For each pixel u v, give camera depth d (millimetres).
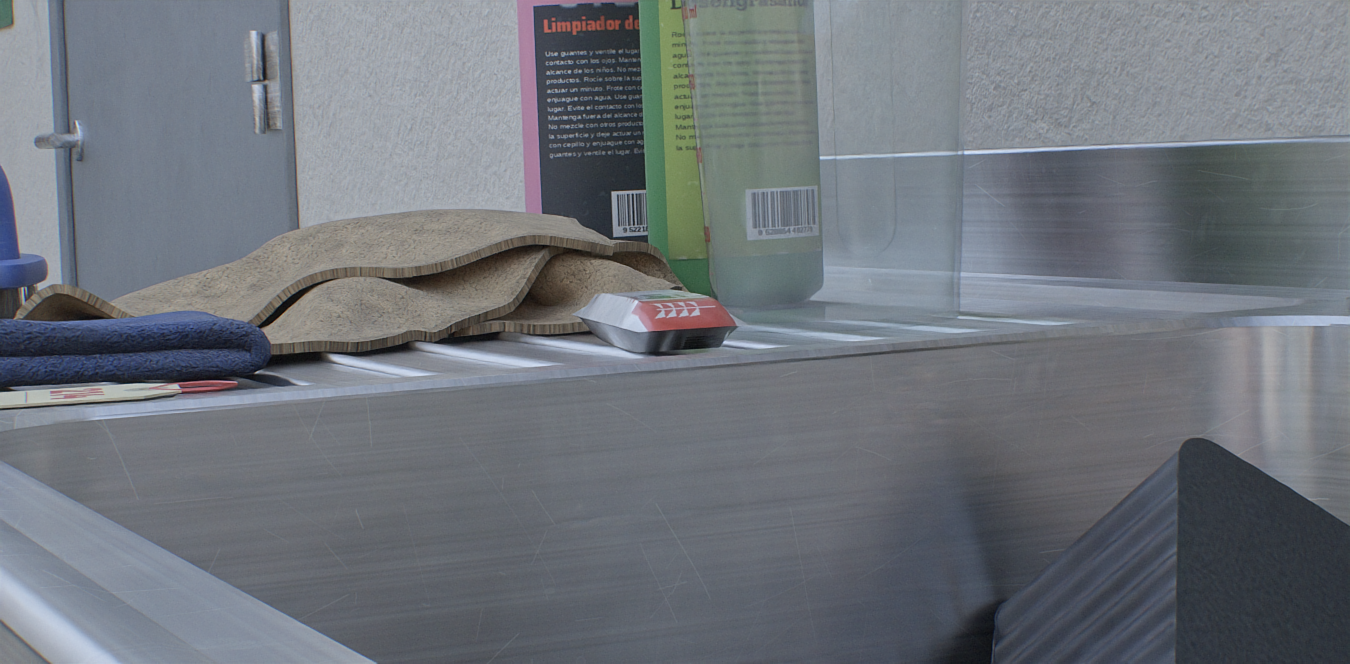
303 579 787
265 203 2593
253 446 780
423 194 2136
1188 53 1149
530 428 818
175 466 770
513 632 815
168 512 769
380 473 797
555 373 824
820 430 861
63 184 3509
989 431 888
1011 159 1263
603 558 828
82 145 3423
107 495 762
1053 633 836
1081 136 1233
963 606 884
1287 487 839
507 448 815
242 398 781
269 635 370
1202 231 1122
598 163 1330
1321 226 1046
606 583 829
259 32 2511
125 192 3200
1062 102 1247
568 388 823
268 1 2495
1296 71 1079
